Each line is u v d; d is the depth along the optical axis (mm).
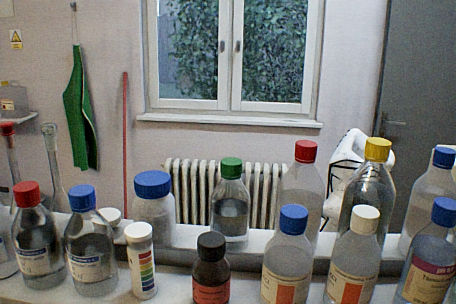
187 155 2423
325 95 2196
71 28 2202
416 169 2163
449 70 1932
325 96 2198
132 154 2462
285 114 2328
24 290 419
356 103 2192
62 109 2400
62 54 2267
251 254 470
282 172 2189
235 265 475
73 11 2163
